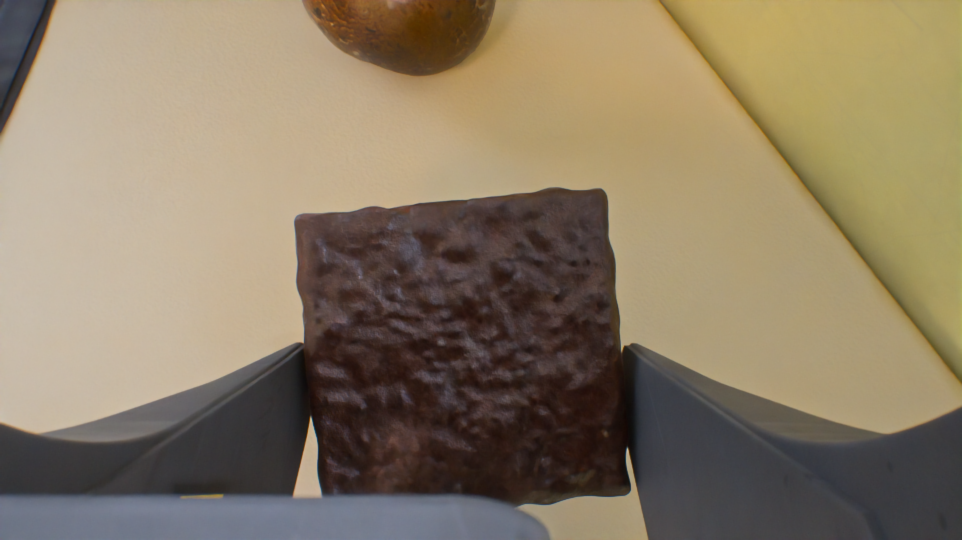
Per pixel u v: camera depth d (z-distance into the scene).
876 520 0.067
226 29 0.239
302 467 0.194
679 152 0.228
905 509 0.063
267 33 0.238
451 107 0.231
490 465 0.143
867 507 0.068
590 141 0.229
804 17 0.207
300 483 0.193
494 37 0.240
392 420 0.142
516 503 0.144
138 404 0.198
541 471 0.144
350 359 0.140
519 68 0.237
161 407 0.101
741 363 0.206
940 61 0.176
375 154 0.225
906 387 0.205
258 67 0.234
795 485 0.080
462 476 0.143
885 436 0.065
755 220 0.221
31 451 0.063
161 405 0.102
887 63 0.189
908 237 0.211
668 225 0.220
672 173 0.226
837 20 0.197
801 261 0.217
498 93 0.233
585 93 0.234
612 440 0.144
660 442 0.129
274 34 0.238
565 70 0.237
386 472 0.142
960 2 0.164
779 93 0.230
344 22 0.213
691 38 0.256
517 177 0.224
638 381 0.141
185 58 0.235
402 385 0.142
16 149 0.222
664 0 0.260
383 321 0.140
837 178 0.225
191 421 0.096
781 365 0.207
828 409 0.203
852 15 0.192
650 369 0.133
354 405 0.141
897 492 0.064
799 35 0.211
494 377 0.142
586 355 0.143
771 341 0.209
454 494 0.143
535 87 0.234
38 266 0.210
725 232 0.220
